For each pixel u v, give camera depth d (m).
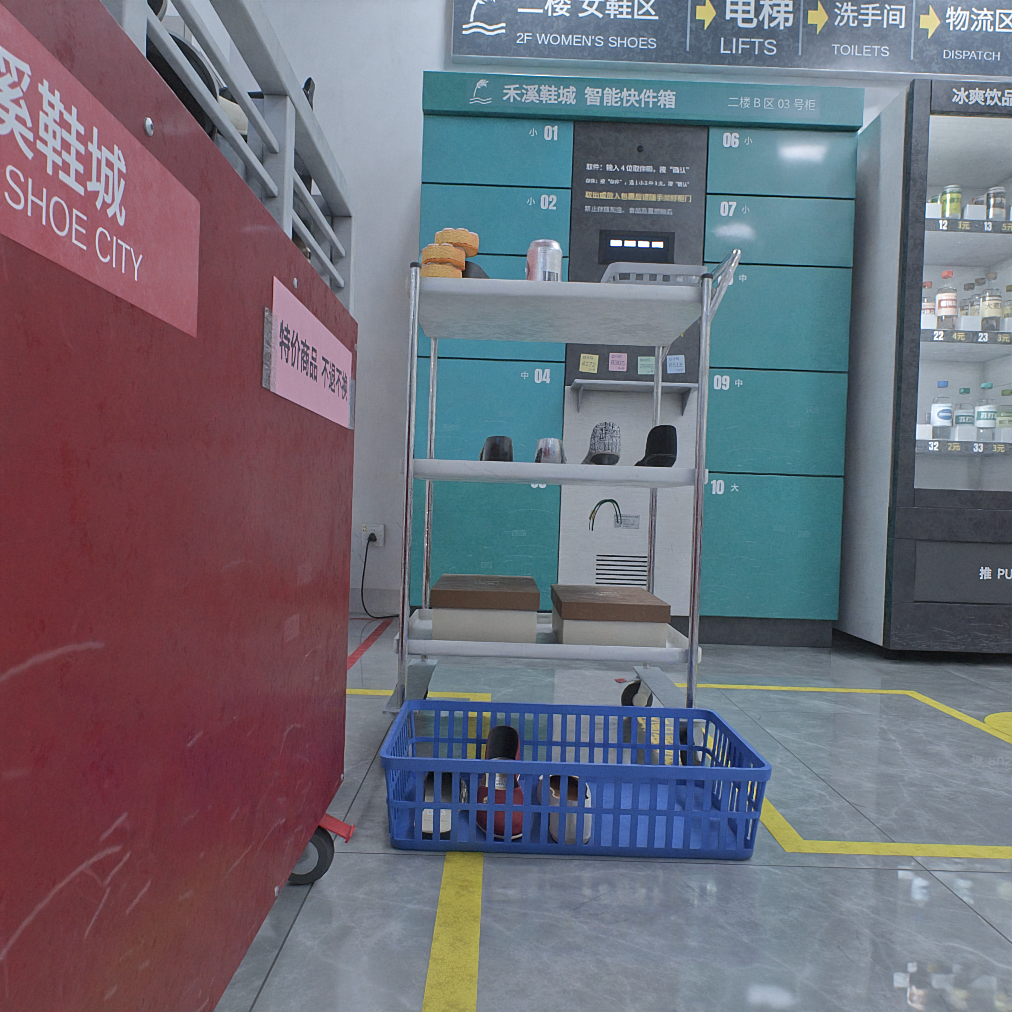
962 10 3.117
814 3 3.112
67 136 0.333
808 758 1.500
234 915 0.592
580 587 1.677
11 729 0.310
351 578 3.192
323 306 0.812
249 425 0.588
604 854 1.048
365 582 3.193
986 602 2.472
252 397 0.592
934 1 3.116
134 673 0.414
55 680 0.339
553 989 0.759
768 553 2.699
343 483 0.946
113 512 0.385
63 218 0.332
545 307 1.446
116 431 0.386
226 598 0.551
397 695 1.368
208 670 0.521
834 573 2.702
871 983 0.787
